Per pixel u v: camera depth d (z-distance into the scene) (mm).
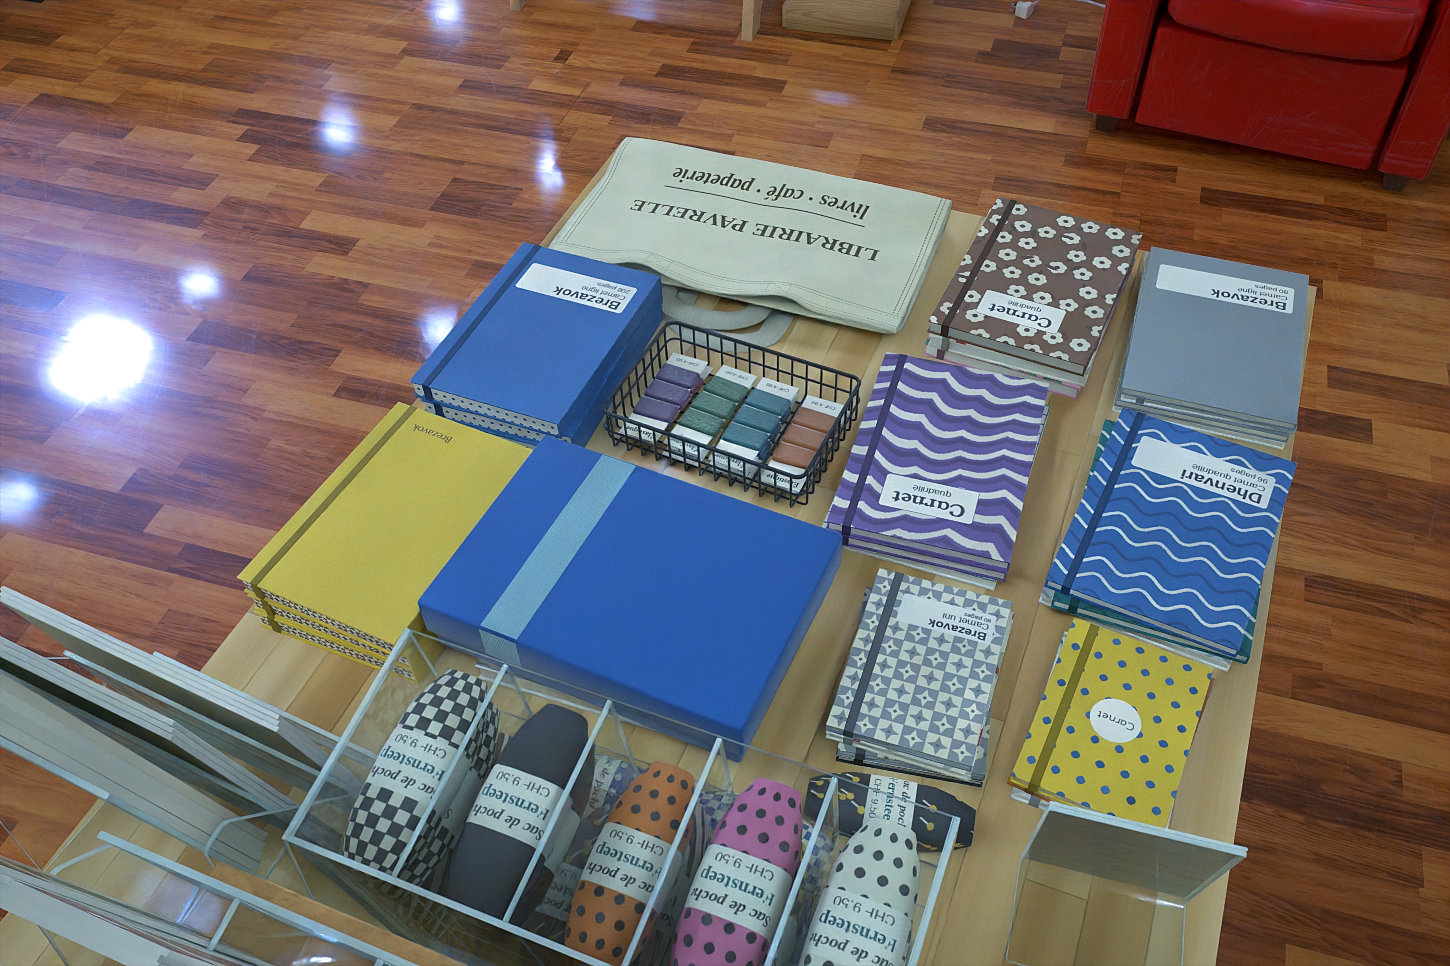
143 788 597
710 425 1113
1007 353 1148
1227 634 938
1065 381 1142
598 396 1118
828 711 938
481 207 2755
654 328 1219
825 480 1091
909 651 933
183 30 3308
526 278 1195
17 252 2693
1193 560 985
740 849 614
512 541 938
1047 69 3067
